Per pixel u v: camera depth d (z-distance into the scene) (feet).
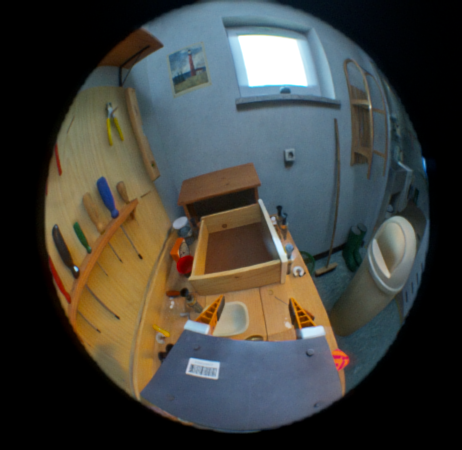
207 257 1.953
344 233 4.075
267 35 1.610
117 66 0.599
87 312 0.379
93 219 0.656
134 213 1.280
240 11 0.816
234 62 1.996
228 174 2.564
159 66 1.495
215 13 0.825
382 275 1.109
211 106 2.121
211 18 0.943
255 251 1.865
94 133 0.659
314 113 2.222
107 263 0.809
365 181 3.075
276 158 2.710
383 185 2.731
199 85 1.882
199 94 1.977
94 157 0.722
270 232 1.620
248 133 2.432
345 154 2.671
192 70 1.697
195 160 2.605
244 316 1.189
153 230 1.688
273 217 2.336
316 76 2.081
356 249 3.771
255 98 2.010
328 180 3.020
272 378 0.167
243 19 1.109
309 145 2.582
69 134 0.281
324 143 2.553
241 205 3.198
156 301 1.369
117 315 0.713
